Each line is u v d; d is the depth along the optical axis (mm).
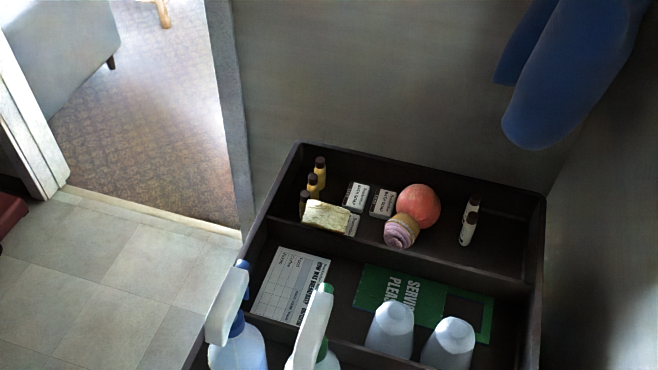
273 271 963
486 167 1474
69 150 2553
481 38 1205
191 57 3052
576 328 989
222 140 2616
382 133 1498
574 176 1256
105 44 2756
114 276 2107
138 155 2540
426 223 997
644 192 832
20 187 2350
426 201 983
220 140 2616
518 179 1471
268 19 1339
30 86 2332
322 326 596
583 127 1282
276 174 1766
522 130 1065
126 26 3243
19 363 1872
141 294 2058
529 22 992
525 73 993
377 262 972
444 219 1056
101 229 2255
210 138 2624
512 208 1048
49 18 2346
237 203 1923
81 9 2525
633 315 765
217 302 613
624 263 842
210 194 2390
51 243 2204
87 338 1938
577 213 1160
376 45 1300
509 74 1061
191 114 2736
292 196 1087
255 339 698
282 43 1379
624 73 1072
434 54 1270
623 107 1028
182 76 2937
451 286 955
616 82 1110
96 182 2424
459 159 1482
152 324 1978
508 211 1057
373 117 1466
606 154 1061
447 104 1362
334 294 942
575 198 1203
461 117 1378
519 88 1023
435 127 1427
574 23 858
